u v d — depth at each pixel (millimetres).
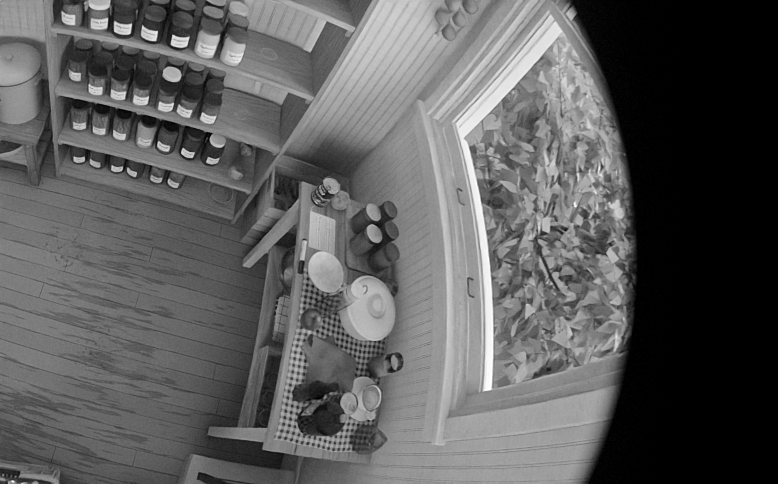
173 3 1427
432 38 1050
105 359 2006
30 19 1692
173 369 1990
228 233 2245
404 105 1407
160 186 2270
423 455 896
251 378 1721
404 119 1444
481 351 831
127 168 2235
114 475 1810
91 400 1936
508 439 578
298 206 1492
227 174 1970
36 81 1735
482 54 864
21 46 1729
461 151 1084
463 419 768
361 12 916
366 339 1224
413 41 1112
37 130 1921
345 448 1152
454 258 1019
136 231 2240
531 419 514
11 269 2158
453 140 1125
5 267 2161
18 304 2095
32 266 2165
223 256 2198
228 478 1559
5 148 2270
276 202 1997
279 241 2091
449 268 1012
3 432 1874
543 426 467
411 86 1301
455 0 813
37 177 2250
